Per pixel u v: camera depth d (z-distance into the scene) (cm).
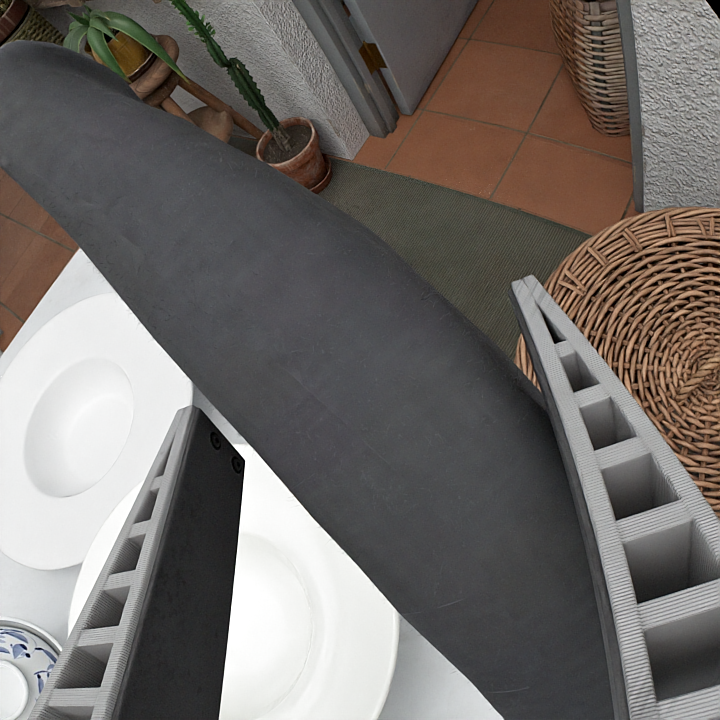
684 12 55.3
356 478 9.7
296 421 10.0
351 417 9.3
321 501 10.6
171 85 146.5
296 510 44.2
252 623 48.0
